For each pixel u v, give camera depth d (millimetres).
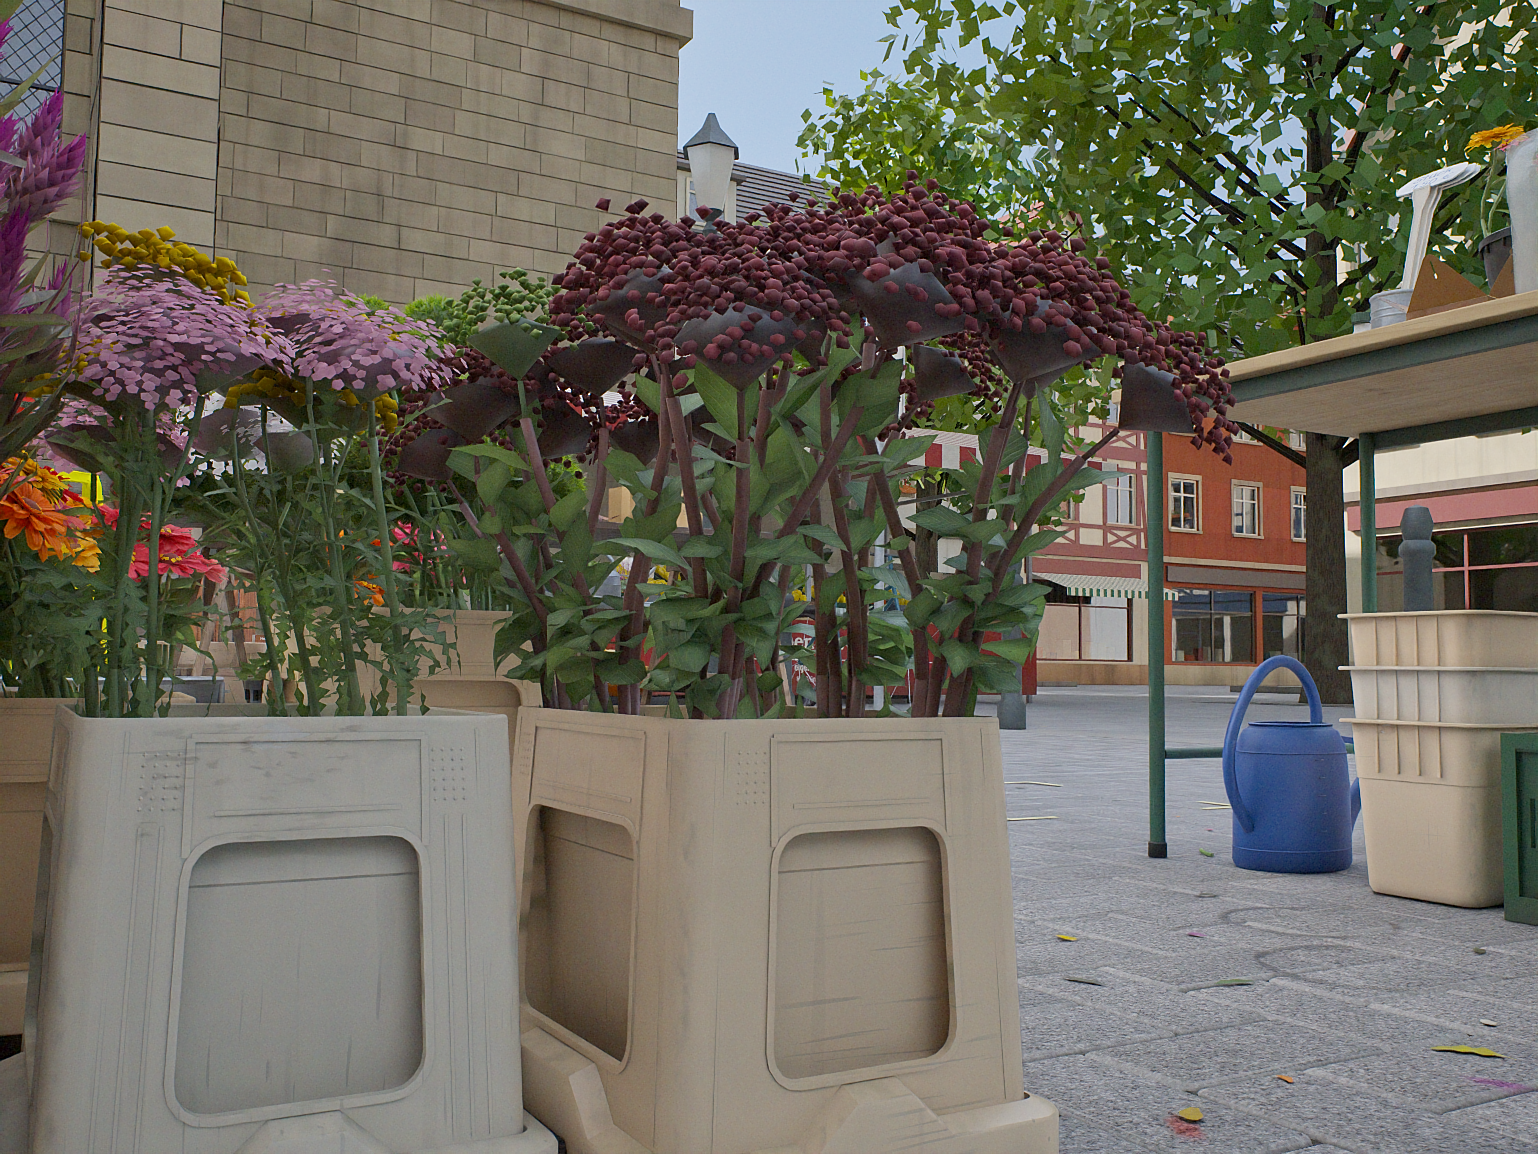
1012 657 781
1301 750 2000
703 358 552
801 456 639
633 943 685
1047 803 3037
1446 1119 886
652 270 593
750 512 621
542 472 795
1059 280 627
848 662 868
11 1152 632
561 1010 827
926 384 831
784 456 677
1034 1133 721
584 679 847
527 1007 810
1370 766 1808
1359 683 1825
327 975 657
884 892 726
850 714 841
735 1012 656
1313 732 2017
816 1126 669
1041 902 1713
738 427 589
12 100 631
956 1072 717
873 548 15260
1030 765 4272
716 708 676
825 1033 708
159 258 666
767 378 630
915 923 736
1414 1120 884
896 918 730
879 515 852
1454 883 1708
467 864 674
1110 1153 817
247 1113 614
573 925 808
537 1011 801
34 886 940
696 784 661
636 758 705
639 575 755
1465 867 1697
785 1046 696
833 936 710
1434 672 1731
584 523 784
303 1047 652
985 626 735
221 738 625
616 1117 689
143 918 602
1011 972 743
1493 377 1982
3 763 921
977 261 608
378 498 662
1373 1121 881
